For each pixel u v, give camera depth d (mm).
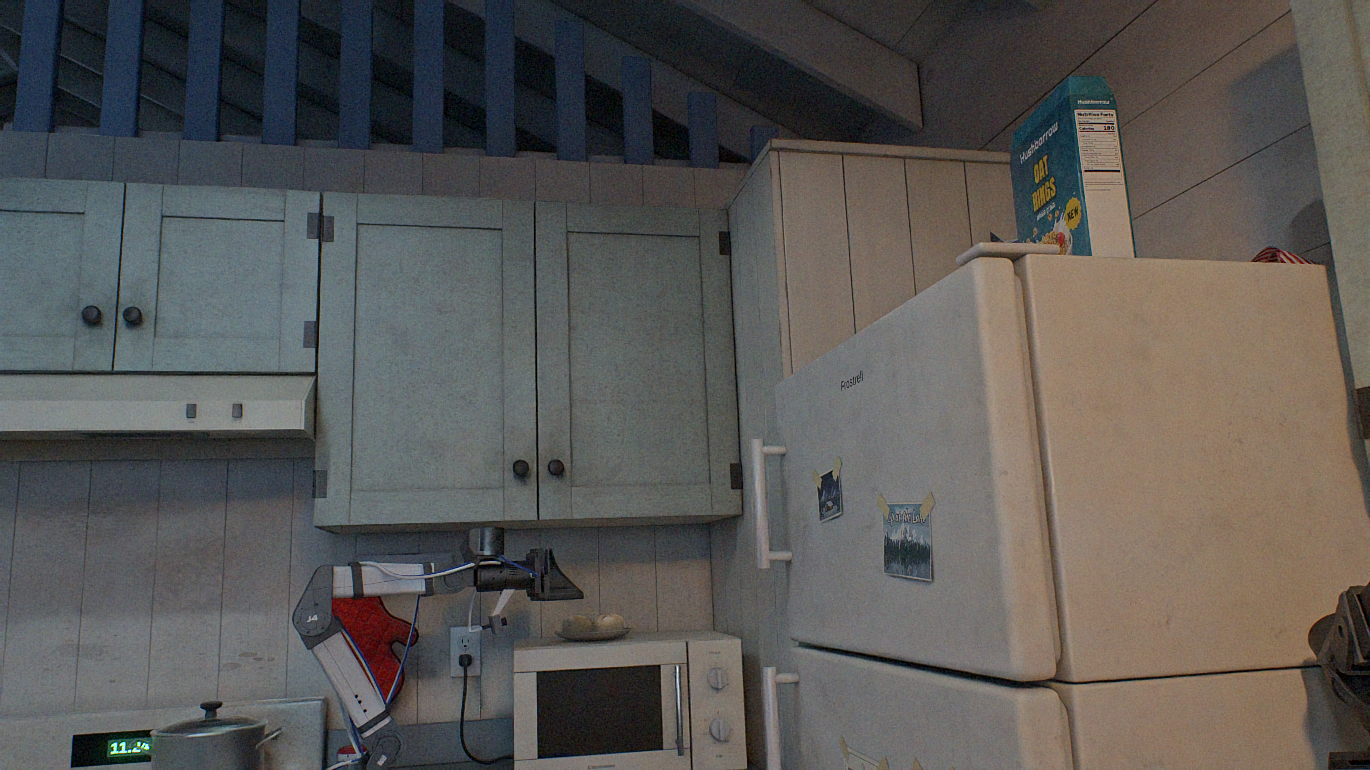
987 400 1053
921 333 1202
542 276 2141
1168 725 1021
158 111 6176
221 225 2020
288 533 2230
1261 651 1061
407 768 2156
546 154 2973
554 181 2529
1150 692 1023
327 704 2180
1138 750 1008
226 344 1971
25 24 2672
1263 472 1105
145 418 1801
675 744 1915
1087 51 2094
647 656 1938
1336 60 1128
